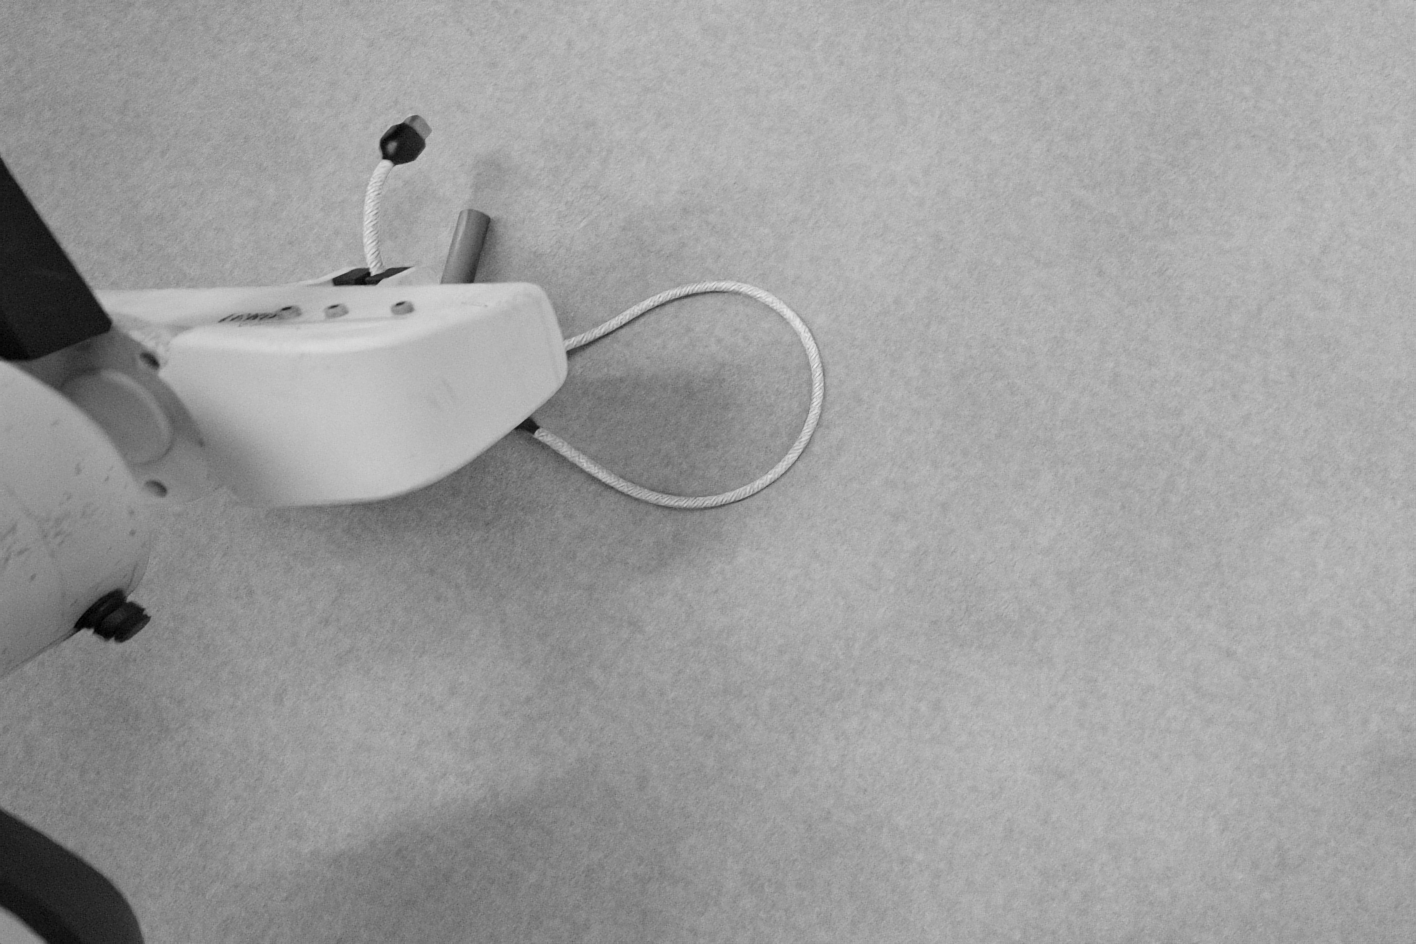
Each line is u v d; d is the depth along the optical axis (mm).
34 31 435
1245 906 377
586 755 388
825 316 412
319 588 399
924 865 380
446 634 396
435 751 389
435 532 401
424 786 387
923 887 379
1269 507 398
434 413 269
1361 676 388
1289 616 392
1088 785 384
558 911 380
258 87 430
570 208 420
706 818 384
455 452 276
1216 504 398
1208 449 401
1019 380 407
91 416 267
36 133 428
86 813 388
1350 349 406
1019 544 397
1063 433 403
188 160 426
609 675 392
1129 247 414
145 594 400
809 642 393
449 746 389
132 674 395
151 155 426
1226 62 425
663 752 388
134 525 234
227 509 404
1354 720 386
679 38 430
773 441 405
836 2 431
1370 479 399
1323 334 407
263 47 432
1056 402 405
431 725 391
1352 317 408
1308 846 379
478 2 434
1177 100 423
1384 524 396
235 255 419
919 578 396
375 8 434
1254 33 426
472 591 398
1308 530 396
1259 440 402
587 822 385
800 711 389
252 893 383
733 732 389
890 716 388
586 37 431
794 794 385
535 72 429
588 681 392
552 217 419
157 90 430
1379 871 378
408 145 380
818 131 423
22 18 436
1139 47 426
